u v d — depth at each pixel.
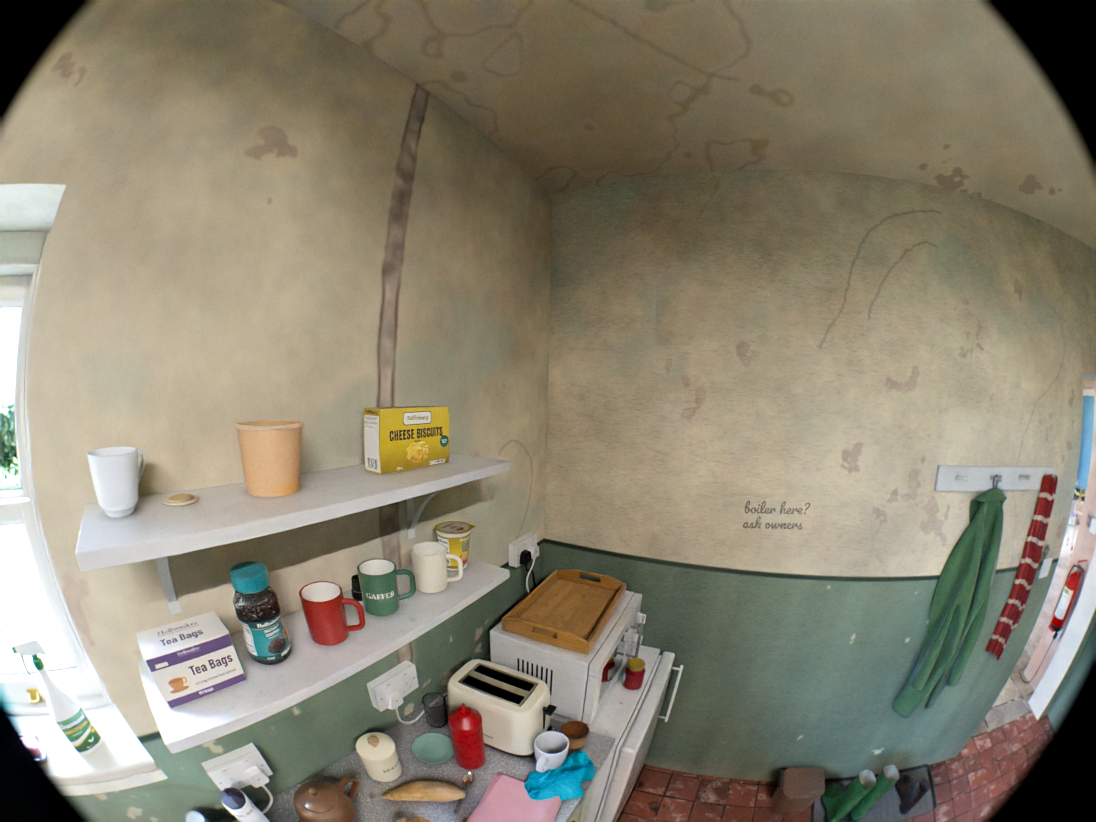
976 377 0.692
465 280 1.039
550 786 0.590
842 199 0.918
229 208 0.445
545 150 1.141
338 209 0.651
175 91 0.258
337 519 0.707
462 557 0.883
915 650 0.755
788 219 1.036
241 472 0.522
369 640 0.554
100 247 0.248
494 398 1.199
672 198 1.236
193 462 0.441
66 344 0.223
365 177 0.693
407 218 0.823
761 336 1.124
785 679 1.042
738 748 1.097
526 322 1.348
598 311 1.404
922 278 0.792
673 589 1.287
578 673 0.893
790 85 0.598
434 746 0.718
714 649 1.198
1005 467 0.595
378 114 0.679
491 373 1.178
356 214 0.693
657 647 1.312
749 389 1.153
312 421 0.656
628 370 1.358
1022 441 0.550
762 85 0.639
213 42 0.265
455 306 1.011
